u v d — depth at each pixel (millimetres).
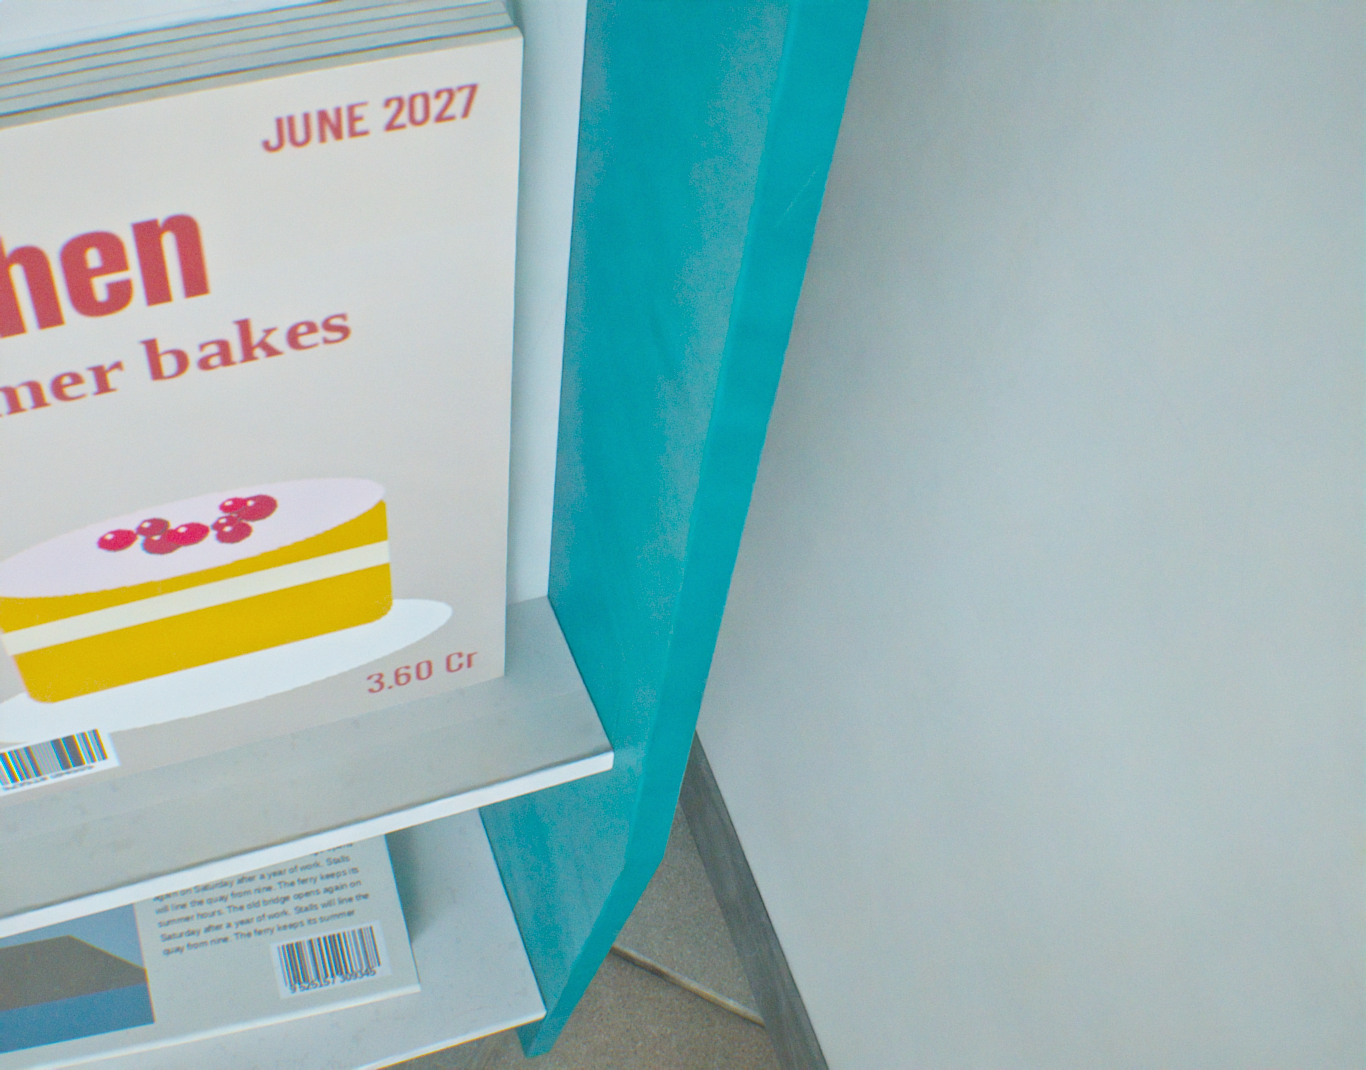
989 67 546
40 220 367
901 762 763
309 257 410
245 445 454
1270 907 505
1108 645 566
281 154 381
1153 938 580
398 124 388
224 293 408
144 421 431
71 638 489
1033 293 557
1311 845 478
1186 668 523
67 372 407
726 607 951
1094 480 550
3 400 405
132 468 443
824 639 819
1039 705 624
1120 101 482
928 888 768
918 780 750
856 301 691
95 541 460
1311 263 420
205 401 435
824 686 834
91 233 376
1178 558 513
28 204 362
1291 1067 510
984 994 734
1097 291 520
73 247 377
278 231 399
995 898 700
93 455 433
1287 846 490
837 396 734
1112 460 536
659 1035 1045
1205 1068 563
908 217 629
